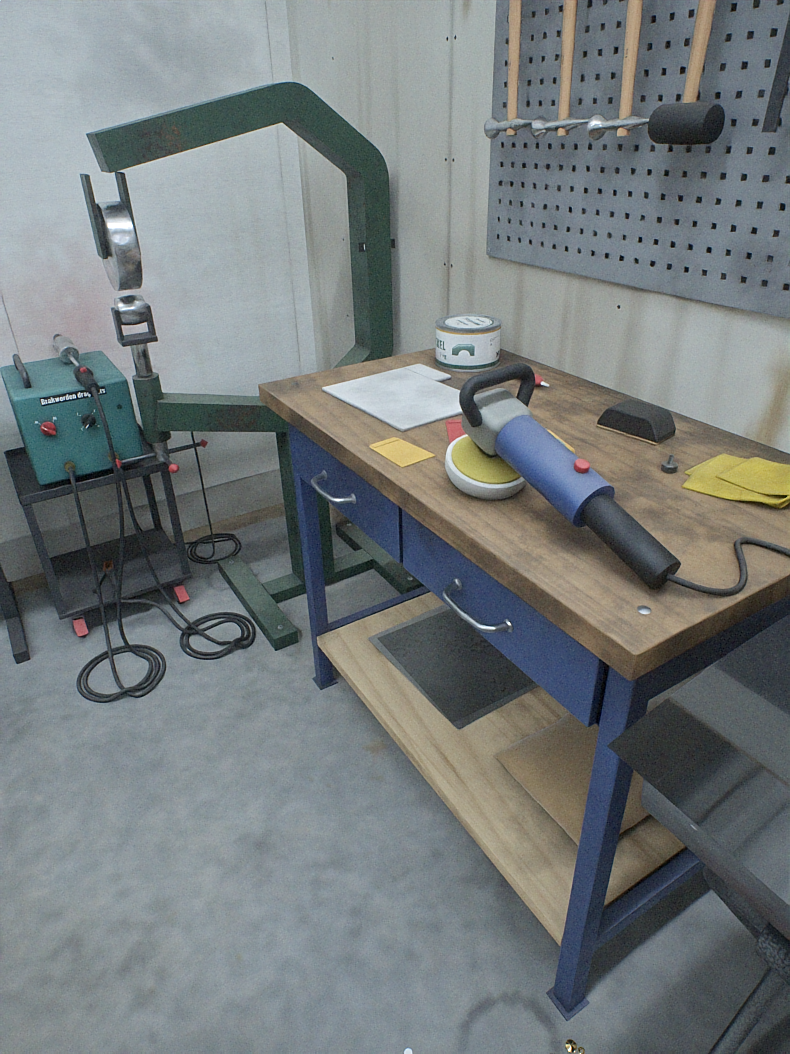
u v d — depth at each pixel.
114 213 1.585
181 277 2.366
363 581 2.451
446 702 1.667
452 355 1.598
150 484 2.476
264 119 1.678
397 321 2.157
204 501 2.774
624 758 0.653
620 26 1.234
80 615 2.189
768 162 1.070
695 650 0.992
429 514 1.062
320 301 2.580
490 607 1.056
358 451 1.237
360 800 1.663
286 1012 1.271
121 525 1.934
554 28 1.335
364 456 1.219
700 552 0.929
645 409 1.259
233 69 2.186
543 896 1.253
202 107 1.598
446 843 1.559
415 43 1.715
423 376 1.563
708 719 0.666
